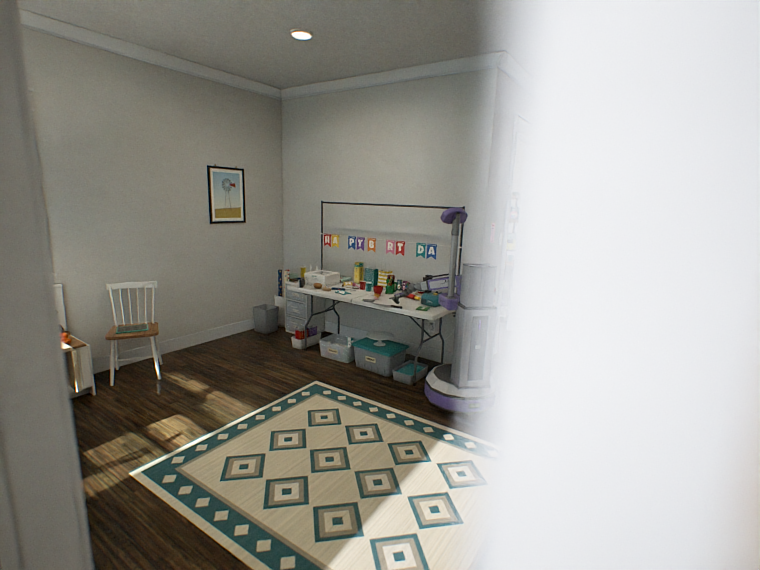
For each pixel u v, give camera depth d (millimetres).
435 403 3434
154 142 4056
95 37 3491
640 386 77
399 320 4721
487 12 2871
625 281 76
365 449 2866
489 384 95
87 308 3787
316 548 2039
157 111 4036
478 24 3069
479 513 101
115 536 2068
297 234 5447
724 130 65
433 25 3115
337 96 4740
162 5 2936
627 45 70
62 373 953
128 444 2828
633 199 73
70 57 3408
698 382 72
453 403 3329
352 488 2473
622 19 70
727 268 67
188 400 3463
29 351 891
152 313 4002
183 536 2085
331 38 3440
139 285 3970
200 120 4409
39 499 946
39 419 924
